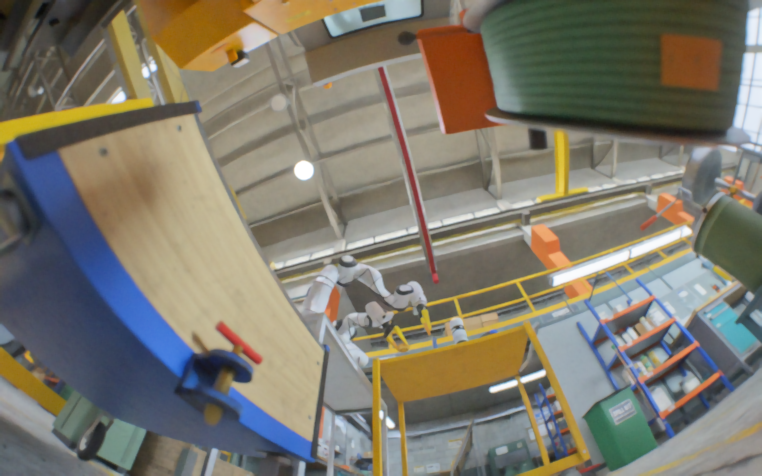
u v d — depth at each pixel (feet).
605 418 4.523
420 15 5.467
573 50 0.522
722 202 1.489
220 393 0.762
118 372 0.916
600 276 26.588
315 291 4.308
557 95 0.680
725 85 0.264
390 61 6.494
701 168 2.313
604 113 0.573
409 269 24.770
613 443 3.967
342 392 4.478
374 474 2.466
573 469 1.848
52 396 1.979
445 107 2.189
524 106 0.856
